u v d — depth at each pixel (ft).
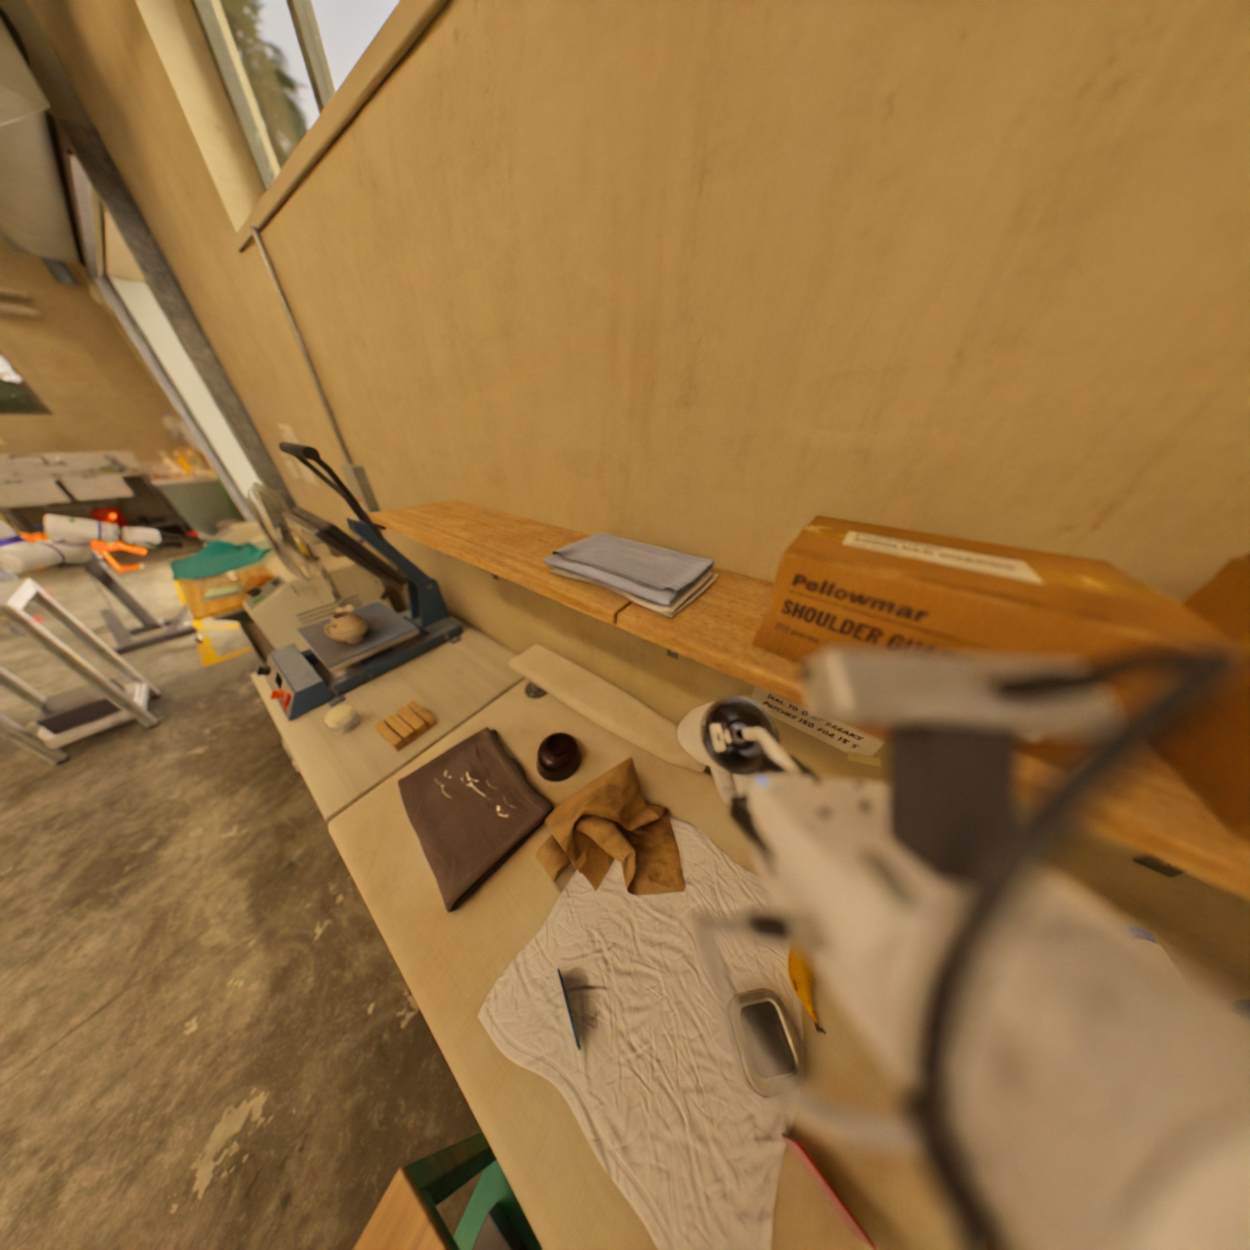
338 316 2.933
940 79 0.806
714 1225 1.093
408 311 2.346
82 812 4.695
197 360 5.895
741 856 2.038
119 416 14.021
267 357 4.469
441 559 3.944
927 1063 0.183
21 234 7.505
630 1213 1.107
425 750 2.674
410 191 1.884
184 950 3.516
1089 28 0.687
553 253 1.554
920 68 0.815
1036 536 1.039
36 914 3.737
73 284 8.983
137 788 5.013
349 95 1.803
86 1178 2.461
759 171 1.050
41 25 4.094
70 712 5.327
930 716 0.342
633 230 1.323
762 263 1.140
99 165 4.700
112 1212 2.359
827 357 1.146
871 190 0.938
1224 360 0.752
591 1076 1.337
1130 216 0.744
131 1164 2.511
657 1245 1.063
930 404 1.050
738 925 0.366
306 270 2.916
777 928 0.360
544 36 1.223
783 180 1.028
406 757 2.576
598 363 1.660
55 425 12.979
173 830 4.522
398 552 3.438
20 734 4.930
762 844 0.536
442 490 3.191
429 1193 1.286
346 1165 2.528
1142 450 0.863
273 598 4.220
